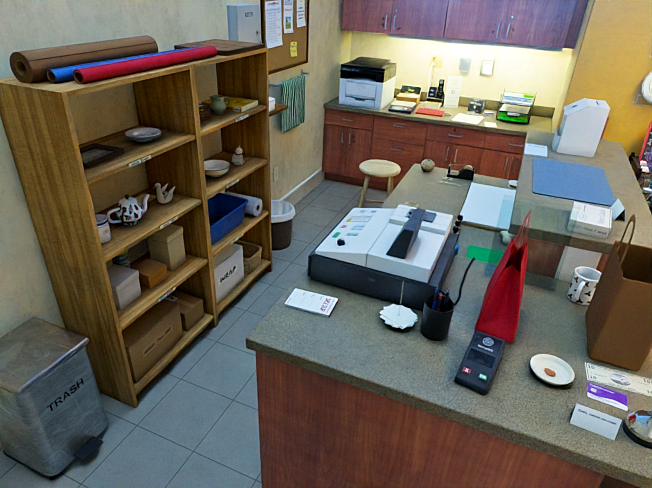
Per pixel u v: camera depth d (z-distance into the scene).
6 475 1.851
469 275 1.581
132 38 1.896
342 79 4.123
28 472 1.865
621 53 2.929
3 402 1.659
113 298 1.859
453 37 3.812
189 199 2.261
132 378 2.161
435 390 1.132
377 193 4.405
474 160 3.922
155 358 2.267
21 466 1.886
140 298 2.124
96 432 1.971
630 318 1.155
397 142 4.124
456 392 1.129
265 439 1.484
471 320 1.371
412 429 1.195
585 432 1.041
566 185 1.872
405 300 1.404
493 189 2.554
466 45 4.095
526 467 1.097
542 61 3.917
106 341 1.995
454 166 4.013
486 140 3.811
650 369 1.221
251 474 1.891
